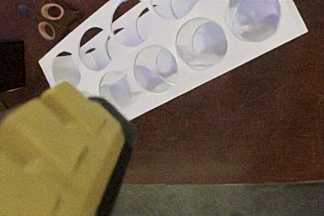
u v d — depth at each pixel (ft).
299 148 0.865
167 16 0.918
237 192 1.088
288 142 0.876
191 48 0.788
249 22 0.816
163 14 0.922
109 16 0.698
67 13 1.069
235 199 1.100
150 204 1.290
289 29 0.535
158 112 1.049
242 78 0.888
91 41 0.922
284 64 0.821
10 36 1.288
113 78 0.923
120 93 1.075
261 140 0.913
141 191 1.291
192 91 0.972
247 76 0.880
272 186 1.020
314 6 0.740
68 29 1.124
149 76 1.005
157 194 1.256
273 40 0.554
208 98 0.954
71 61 0.962
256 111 0.896
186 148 1.040
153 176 1.137
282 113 0.862
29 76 1.296
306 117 0.832
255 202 1.066
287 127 0.866
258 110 0.893
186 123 1.013
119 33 1.009
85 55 1.049
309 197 0.968
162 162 1.101
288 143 0.877
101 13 0.705
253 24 0.812
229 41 0.593
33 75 1.282
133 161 1.159
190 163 1.049
